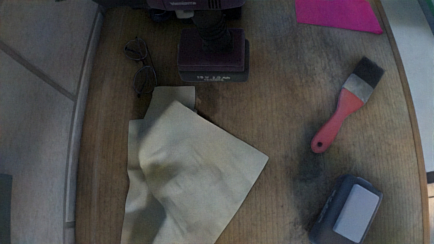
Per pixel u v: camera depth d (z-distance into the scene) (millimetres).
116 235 375
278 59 449
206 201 383
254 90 434
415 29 1229
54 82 352
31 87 294
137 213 383
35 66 301
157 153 391
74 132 409
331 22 468
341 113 404
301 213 380
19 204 262
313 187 390
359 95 409
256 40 461
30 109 294
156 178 372
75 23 392
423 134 1064
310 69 443
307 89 433
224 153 405
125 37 471
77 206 388
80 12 403
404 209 374
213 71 401
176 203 361
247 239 372
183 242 348
